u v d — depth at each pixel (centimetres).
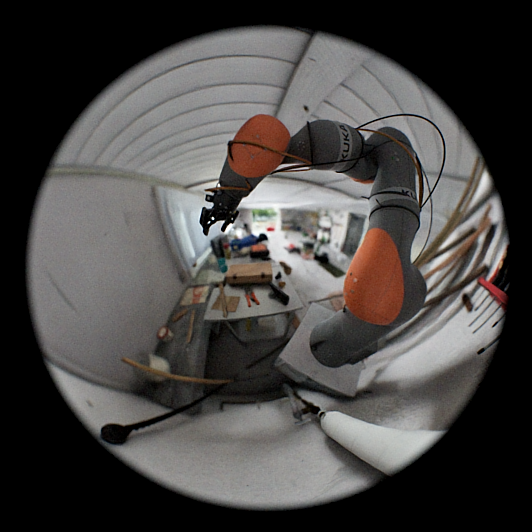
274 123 6.5
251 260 107.1
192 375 25.8
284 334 90.5
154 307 41.2
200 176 60.8
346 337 19.4
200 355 38.6
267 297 62.9
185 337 44.1
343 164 11.8
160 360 22.1
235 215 30.7
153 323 36.2
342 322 23.1
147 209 34.4
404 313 6.6
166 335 35.9
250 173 15.0
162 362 22.2
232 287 71.4
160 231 51.9
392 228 8.9
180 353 34.1
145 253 38.4
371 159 8.8
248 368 76.2
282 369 67.7
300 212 679.4
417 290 5.3
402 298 7.0
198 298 75.0
